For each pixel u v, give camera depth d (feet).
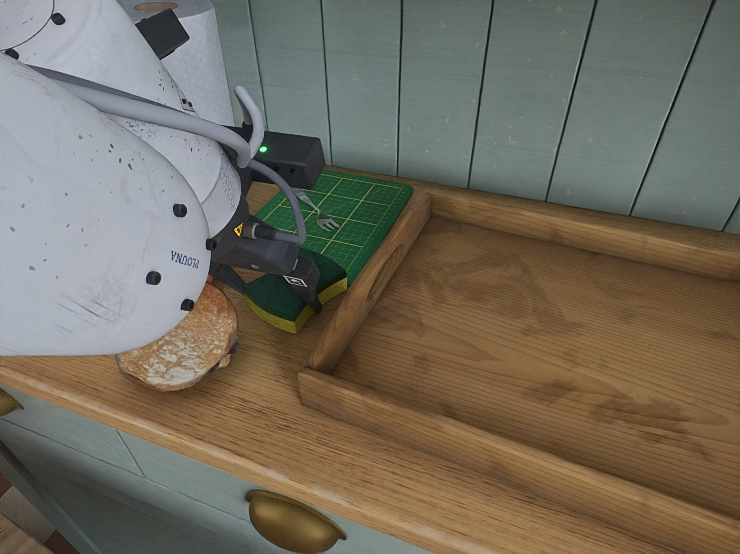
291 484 1.140
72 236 0.409
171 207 0.537
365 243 1.869
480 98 1.949
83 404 1.319
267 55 2.165
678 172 1.847
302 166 1.074
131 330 0.518
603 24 1.649
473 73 1.897
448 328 1.478
